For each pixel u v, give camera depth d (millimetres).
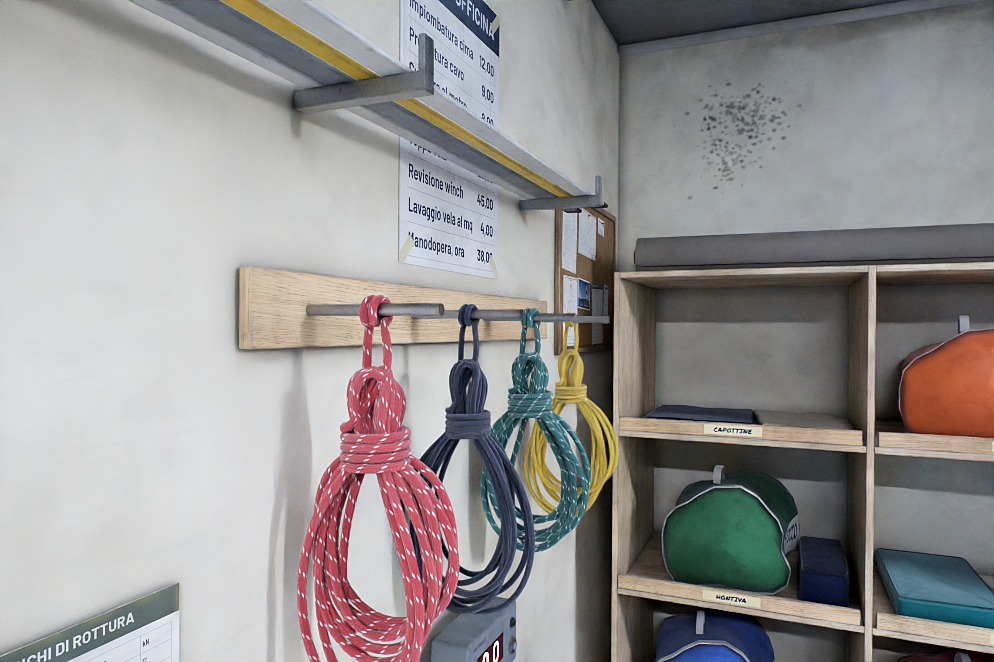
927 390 1856
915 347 2315
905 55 2322
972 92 2247
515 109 1682
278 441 908
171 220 748
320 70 851
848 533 2323
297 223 940
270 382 893
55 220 629
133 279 705
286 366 922
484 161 1311
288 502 928
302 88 947
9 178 592
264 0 669
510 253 1660
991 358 1780
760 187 2505
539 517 1403
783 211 2475
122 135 692
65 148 638
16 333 599
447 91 1344
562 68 2025
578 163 2188
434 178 1299
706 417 2151
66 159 639
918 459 2313
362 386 880
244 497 852
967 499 2258
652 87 2658
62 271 636
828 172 2416
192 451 777
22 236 603
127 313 699
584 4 2234
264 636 887
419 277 1252
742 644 2195
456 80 1380
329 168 1004
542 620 1905
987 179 2232
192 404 776
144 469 719
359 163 1074
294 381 937
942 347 1863
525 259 1755
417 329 1196
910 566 2111
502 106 1605
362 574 1092
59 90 632
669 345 2637
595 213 2344
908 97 2319
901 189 2328
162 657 732
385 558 1154
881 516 2357
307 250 960
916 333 2313
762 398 2506
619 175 2711
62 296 636
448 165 1351
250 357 860
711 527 2054
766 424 2011
